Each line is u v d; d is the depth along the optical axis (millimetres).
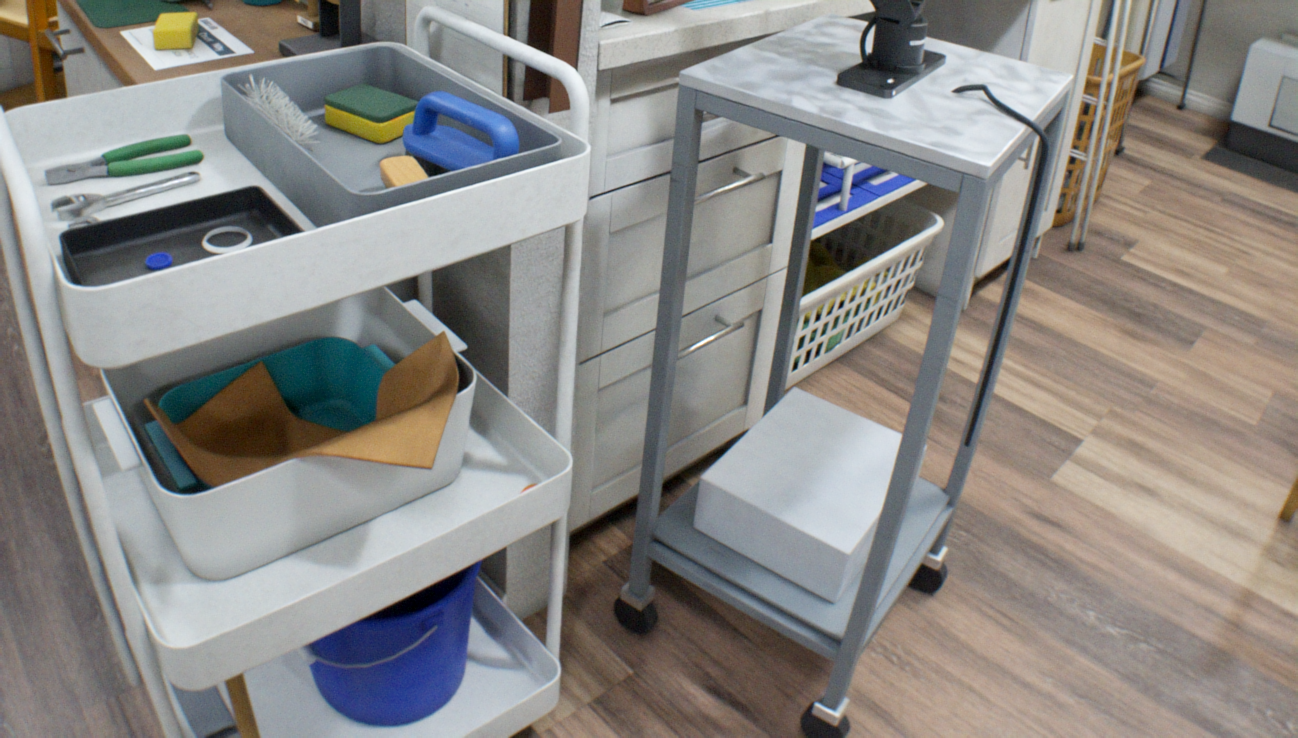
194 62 1193
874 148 945
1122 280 2470
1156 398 1951
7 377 1788
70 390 641
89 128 938
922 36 1081
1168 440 1807
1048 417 1900
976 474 1733
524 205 838
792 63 1131
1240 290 2413
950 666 1299
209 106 1026
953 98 1045
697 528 1308
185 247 782
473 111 896
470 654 1216
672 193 1124
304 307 715
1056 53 2214
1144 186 3098
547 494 983
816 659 1323
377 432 908
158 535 918
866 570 1060
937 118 980
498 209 820
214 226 822
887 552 1035
